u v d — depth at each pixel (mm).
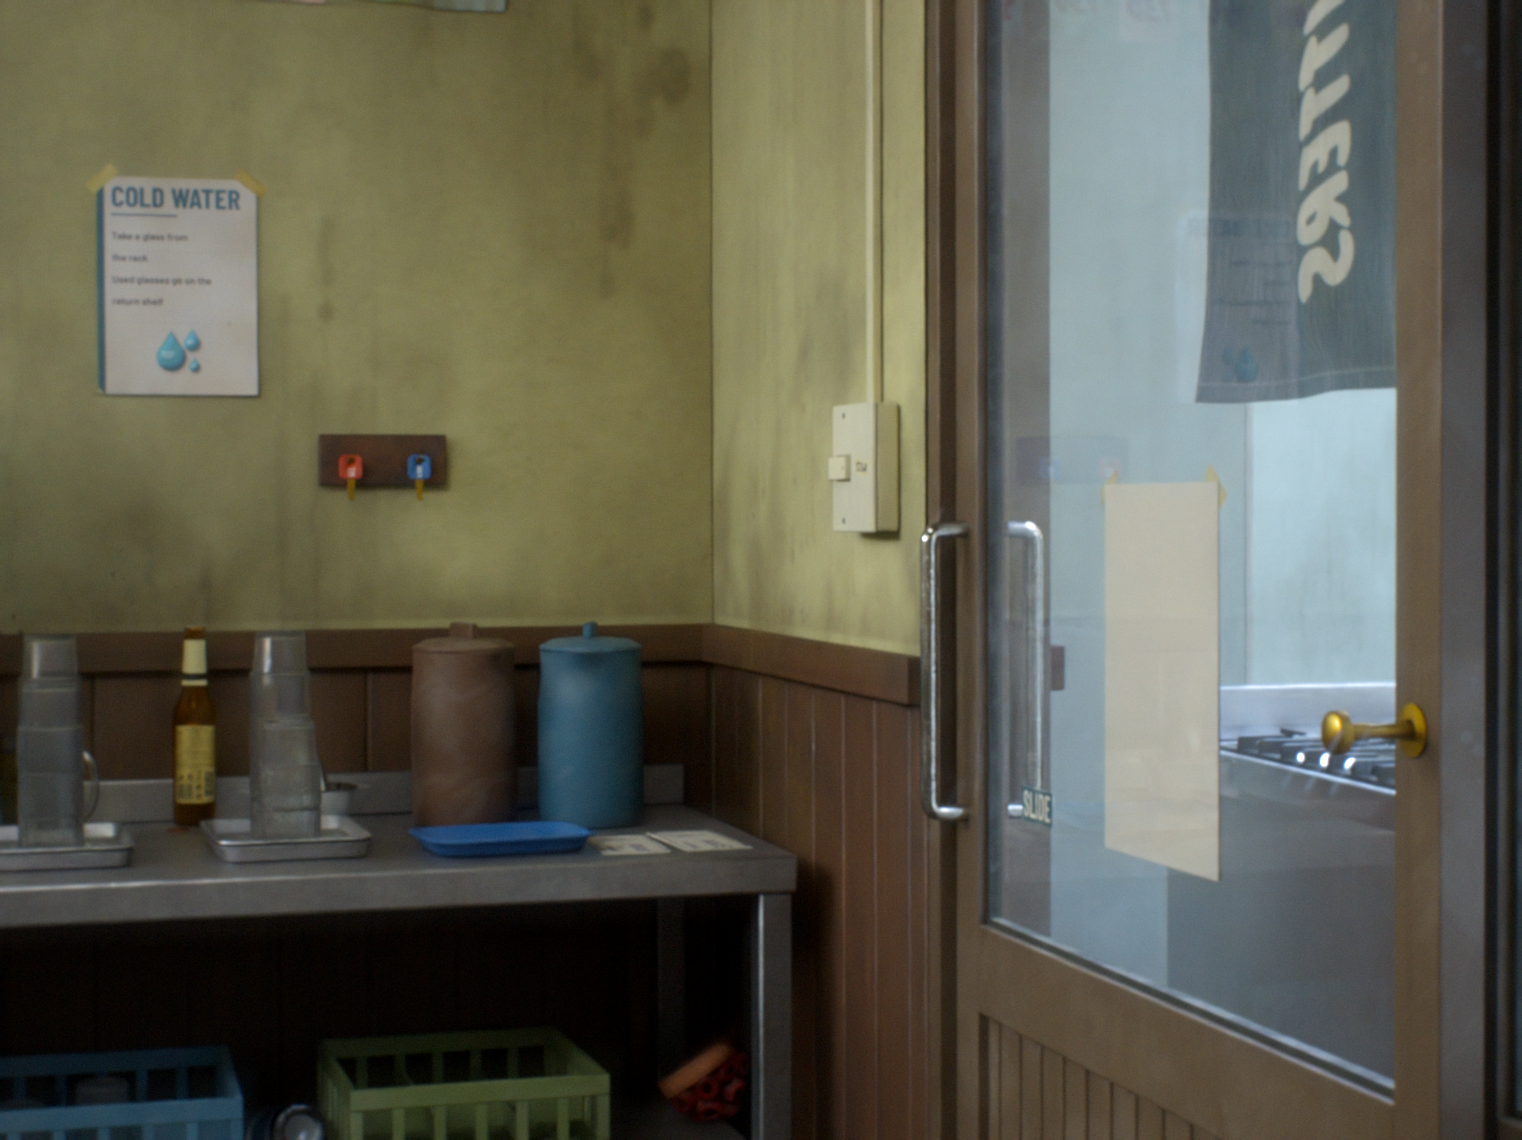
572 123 3130
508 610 3121
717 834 2863
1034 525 2398
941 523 2372
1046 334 2432
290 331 3044
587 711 2914
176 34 3002
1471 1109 1599
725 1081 2945
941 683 2412
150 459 3004
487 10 3095
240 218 3022
